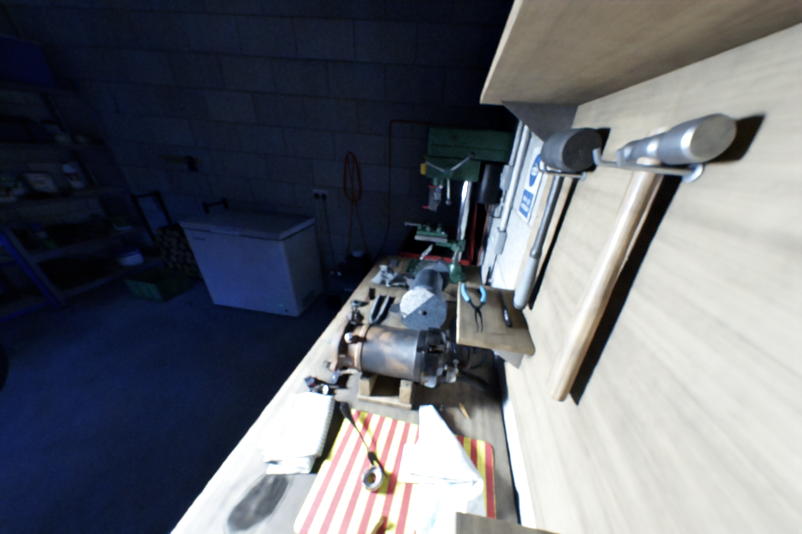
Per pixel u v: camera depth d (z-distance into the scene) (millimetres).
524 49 216
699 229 190
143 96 2106
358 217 2180
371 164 2101
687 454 176
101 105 2195
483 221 1633
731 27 156
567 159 342
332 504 469
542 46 207
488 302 592
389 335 636
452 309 1073
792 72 148
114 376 1639
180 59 1933
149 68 1995
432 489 496
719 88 189
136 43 1925
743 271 158
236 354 1878
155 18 1829
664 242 219
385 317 987
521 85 329
